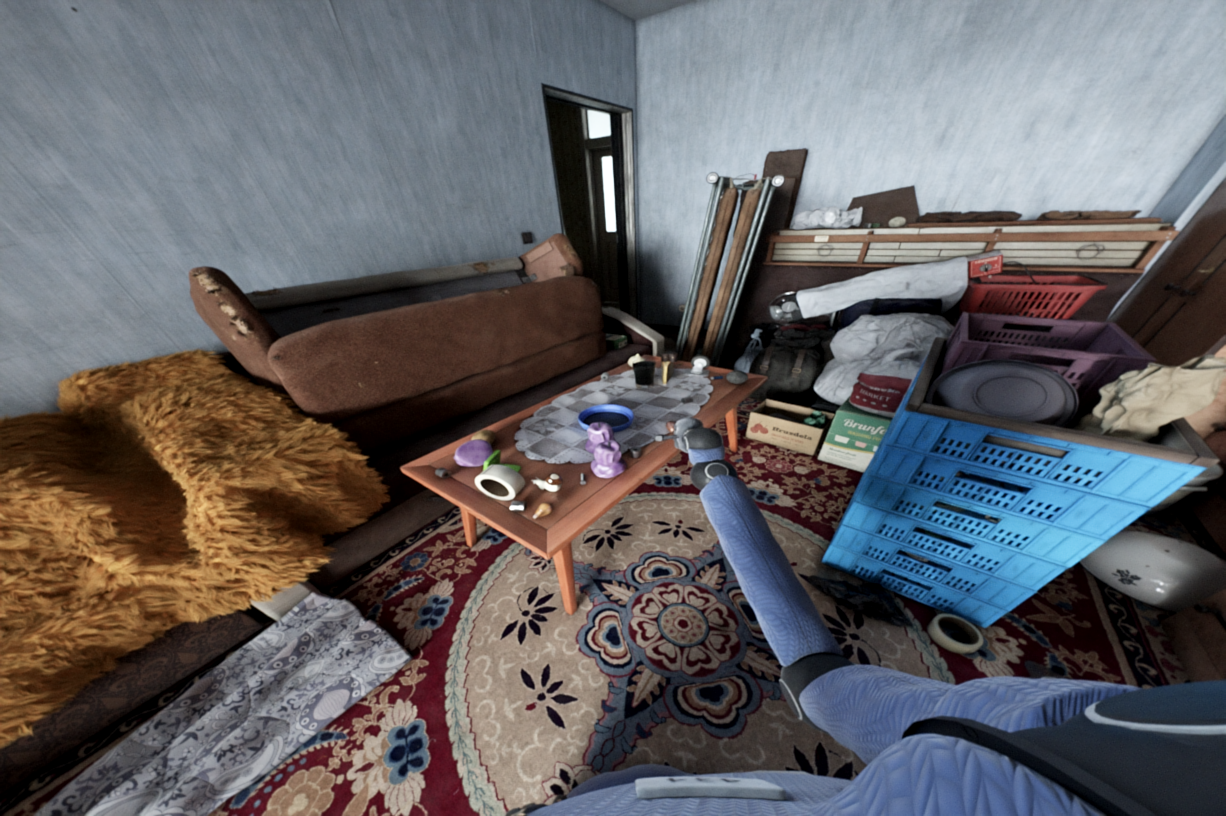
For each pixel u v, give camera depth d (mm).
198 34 1190
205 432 1025
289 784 827
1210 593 1032
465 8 1734
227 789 806
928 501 939
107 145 1130
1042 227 1863
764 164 2575
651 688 962
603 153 4034
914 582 1181
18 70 990
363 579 1296
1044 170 2025
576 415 1372
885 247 2215
